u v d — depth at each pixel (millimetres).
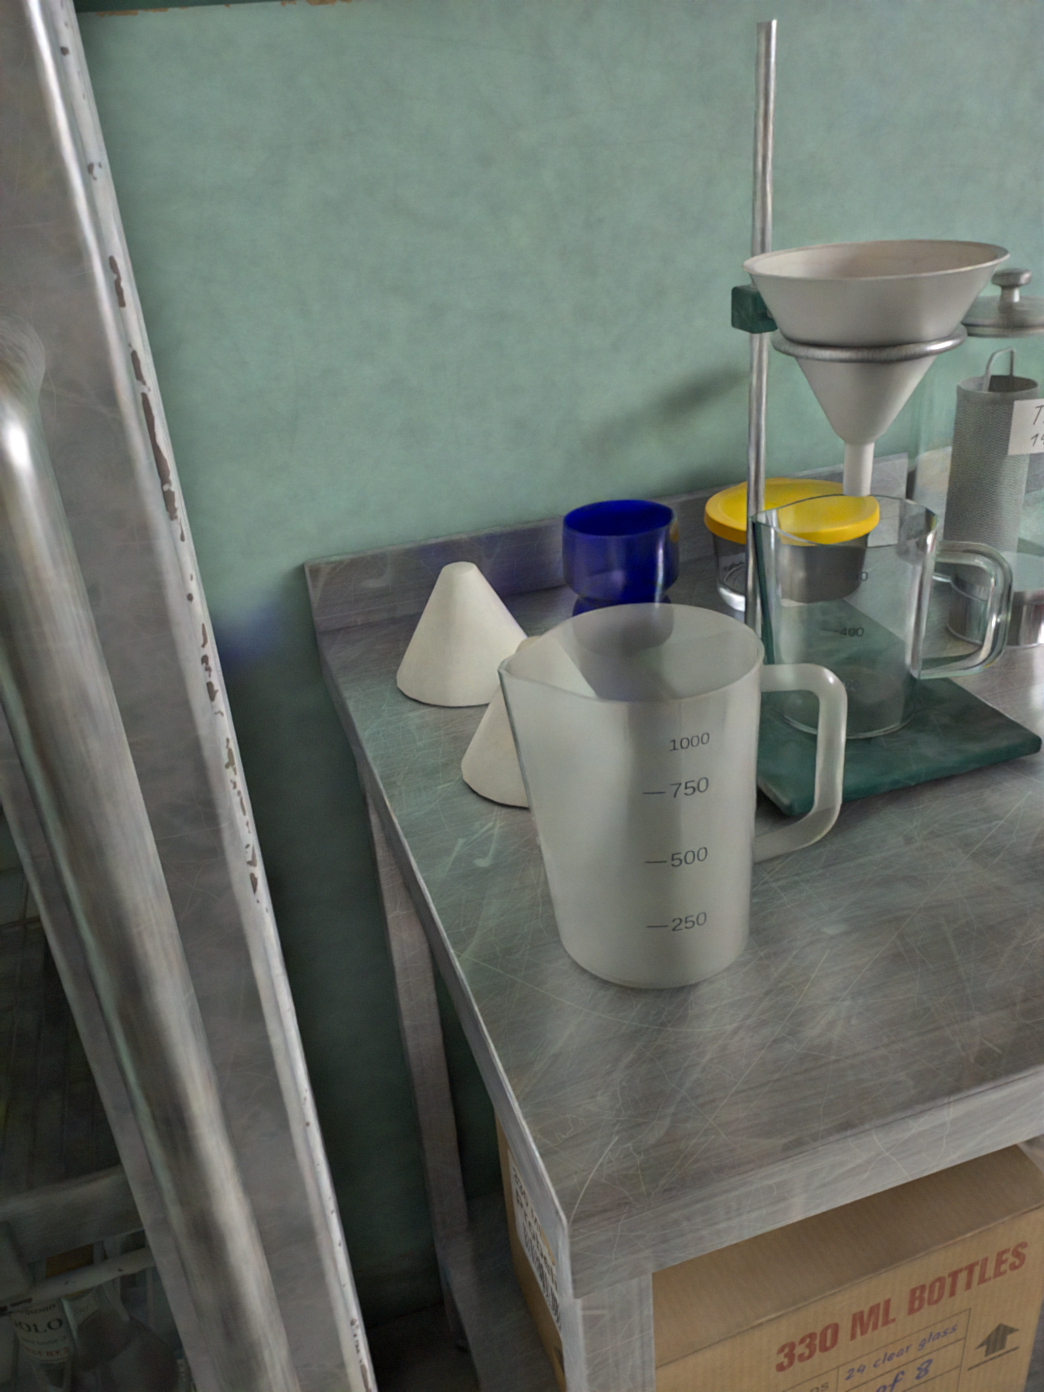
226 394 842
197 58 749
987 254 599
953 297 561
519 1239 1081
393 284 846
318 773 1000
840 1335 872
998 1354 972
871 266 652
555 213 861
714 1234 456
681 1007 522
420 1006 1055
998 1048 487
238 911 275
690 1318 830
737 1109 468
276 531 897
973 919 560
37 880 255
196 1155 237
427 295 857
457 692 796
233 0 742
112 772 198
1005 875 588
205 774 257
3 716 237
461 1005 569
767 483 952
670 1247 450
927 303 558
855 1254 865
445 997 1153
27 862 253
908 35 888
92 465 222
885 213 944
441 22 784
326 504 901
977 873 592
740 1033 505
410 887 672
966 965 532
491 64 805
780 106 880
